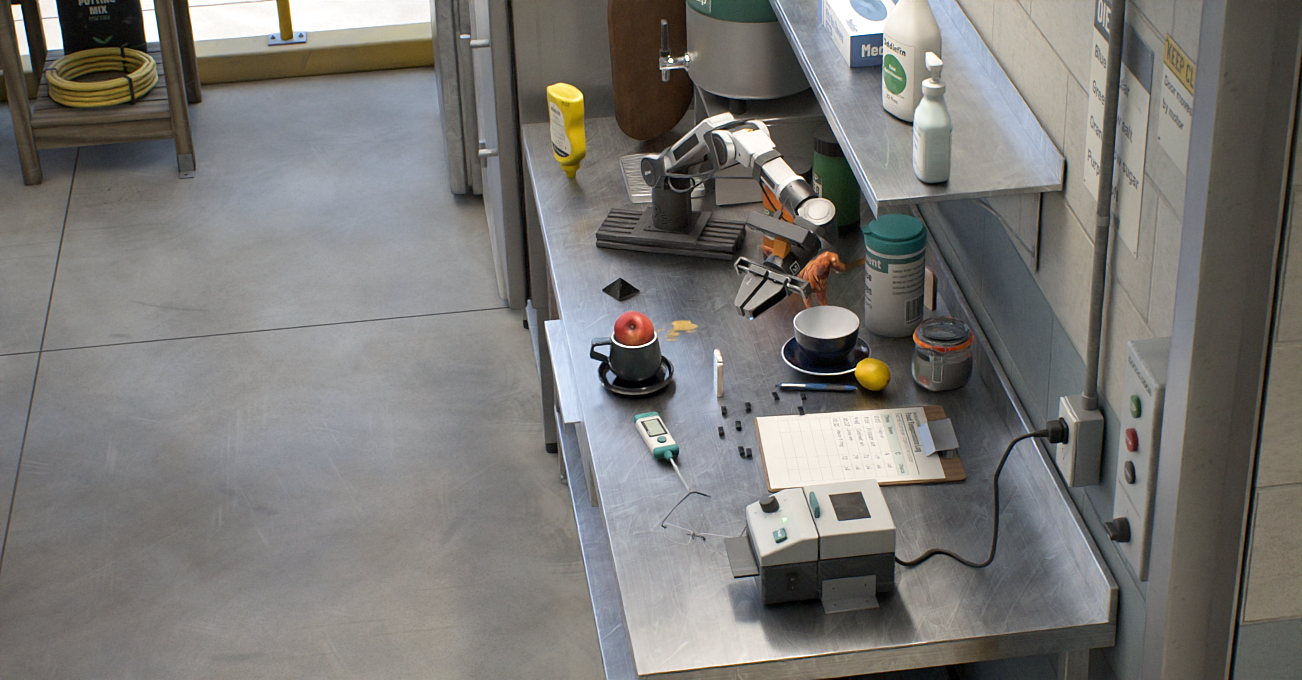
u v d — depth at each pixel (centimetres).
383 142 696.2
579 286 426.1
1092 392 330.0
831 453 373.3
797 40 388.8
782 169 397.9
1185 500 281.1
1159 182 297.0
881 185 339.9
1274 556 278.5
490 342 589.0
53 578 504.9
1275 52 251.3
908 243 396.5
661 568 348.1
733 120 410.8
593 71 494.4
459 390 568.8
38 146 672.9
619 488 367.3
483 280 618.1
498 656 476.0
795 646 330.5
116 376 579.9
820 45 386.5
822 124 446.9
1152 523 293.0
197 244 641.6
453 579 500.0
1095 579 337.1
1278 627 284.1
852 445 375.2
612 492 366.4
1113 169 315.2
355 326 598.4
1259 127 256.7
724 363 400.2
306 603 494.0
